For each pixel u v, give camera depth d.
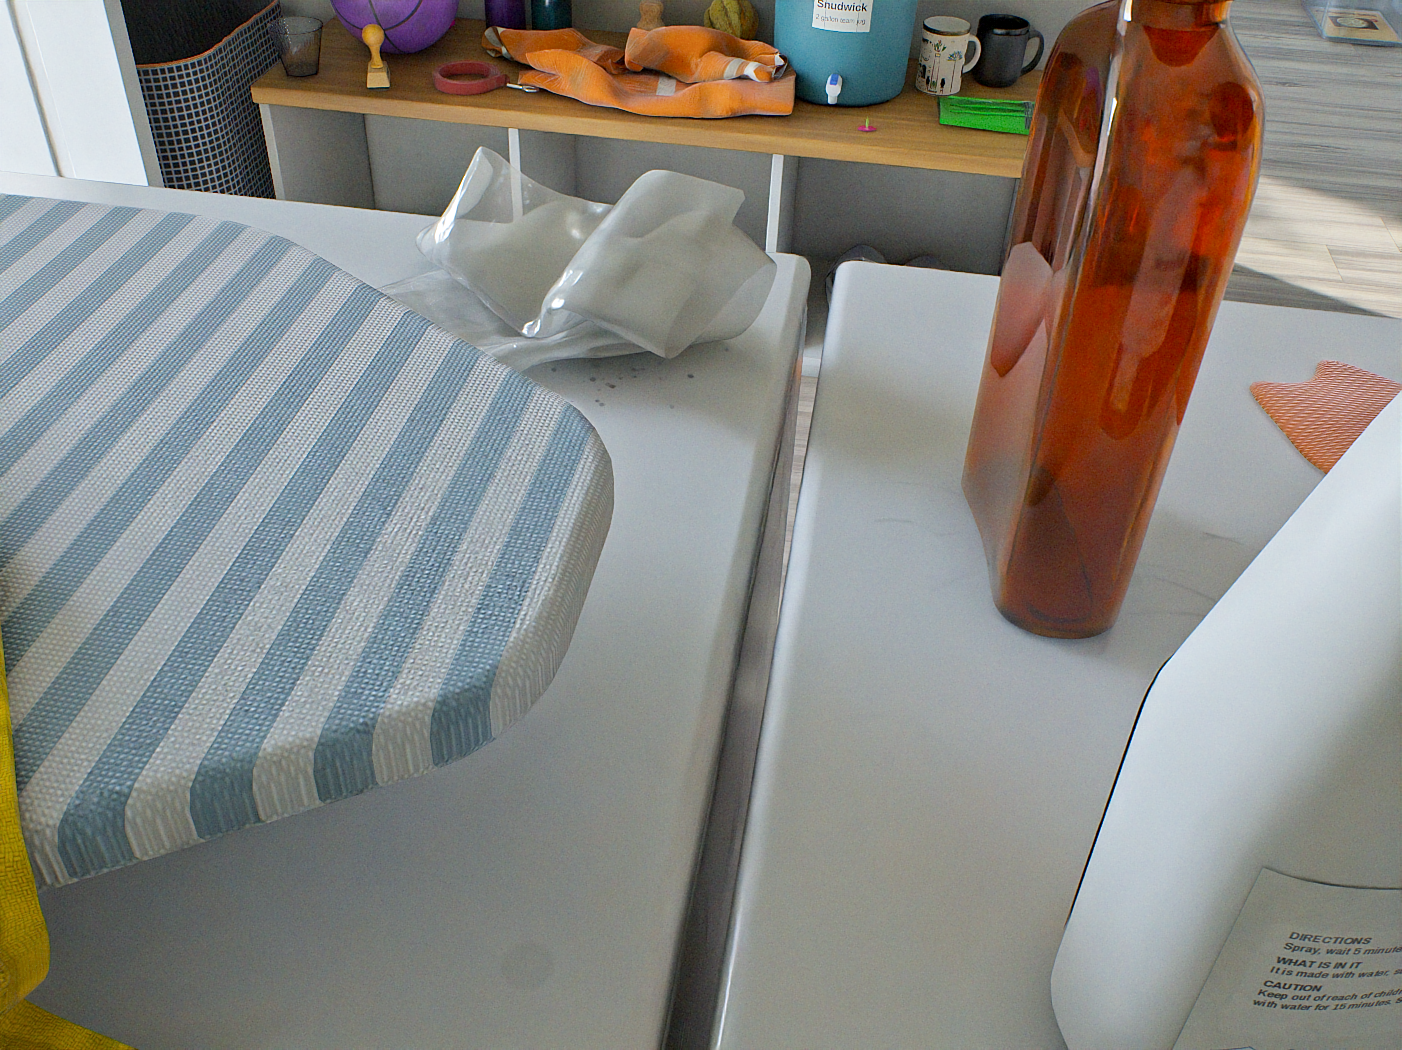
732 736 0.446
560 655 0.300
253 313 0.394
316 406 0.357
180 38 2.480
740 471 0.475
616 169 2.526
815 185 2.482
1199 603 0.427
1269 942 0.233
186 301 0.399
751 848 0.346
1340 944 0.231
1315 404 0.516
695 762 0.368
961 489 0.471
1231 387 0.532
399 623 0.291
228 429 0.347
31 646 0.281
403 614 0.293
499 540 0.315
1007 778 0.366
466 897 0.329
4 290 0.400
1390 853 0.217
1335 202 3.005
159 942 0.316
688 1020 0.403
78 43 1.829
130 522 0.315
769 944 0.322
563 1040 0.300
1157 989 0.257
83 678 0.274
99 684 0.273
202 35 2.469
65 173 1.968
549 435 0.350
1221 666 0.229
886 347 0.547
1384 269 2.749
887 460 0.483
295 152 2.265
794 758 0.369
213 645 0.283
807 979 0.315
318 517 0.319
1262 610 0.222
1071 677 0.398
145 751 0.259
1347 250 2.813
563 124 2.064
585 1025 0.303
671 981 0.321
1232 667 0.226
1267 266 2.741
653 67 2.150
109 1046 0.278
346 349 0.380
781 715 0.383
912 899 0.334
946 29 2.182
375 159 2.594
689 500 0.460
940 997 0.312
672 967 0.323
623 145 2.493
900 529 0.452
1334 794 0.213
